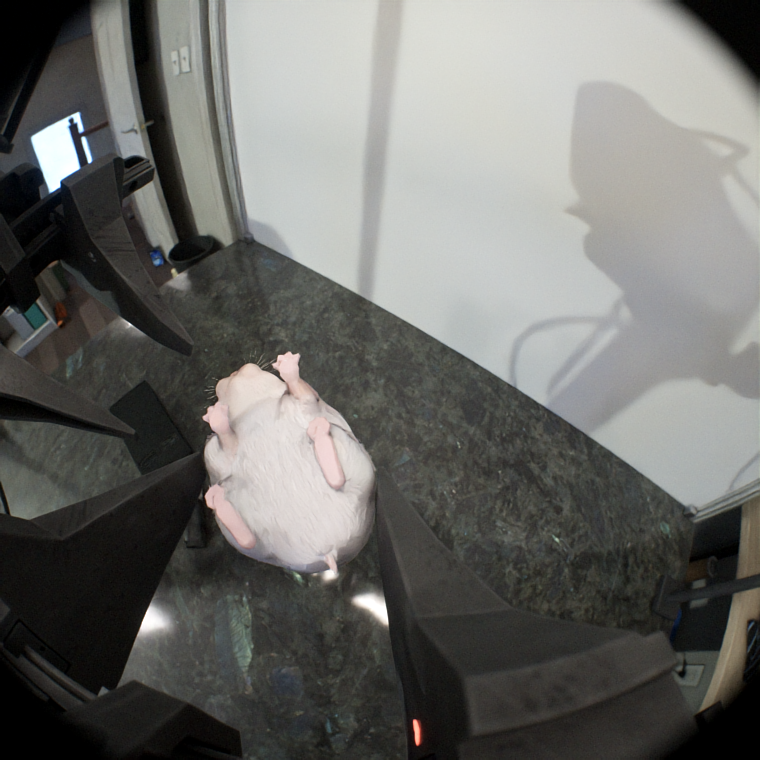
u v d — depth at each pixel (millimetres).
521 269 347
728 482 281
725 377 232
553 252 307
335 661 247
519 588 305
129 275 83
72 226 72
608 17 104
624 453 405
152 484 69
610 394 367
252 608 270
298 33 258
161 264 1710
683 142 144
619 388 352
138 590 58
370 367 475
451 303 453
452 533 343
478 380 480
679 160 157
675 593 261
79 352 434
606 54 134
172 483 77
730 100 84
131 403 366
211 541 307
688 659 416
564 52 155
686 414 295
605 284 288
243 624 257
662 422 329
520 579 311
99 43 588
